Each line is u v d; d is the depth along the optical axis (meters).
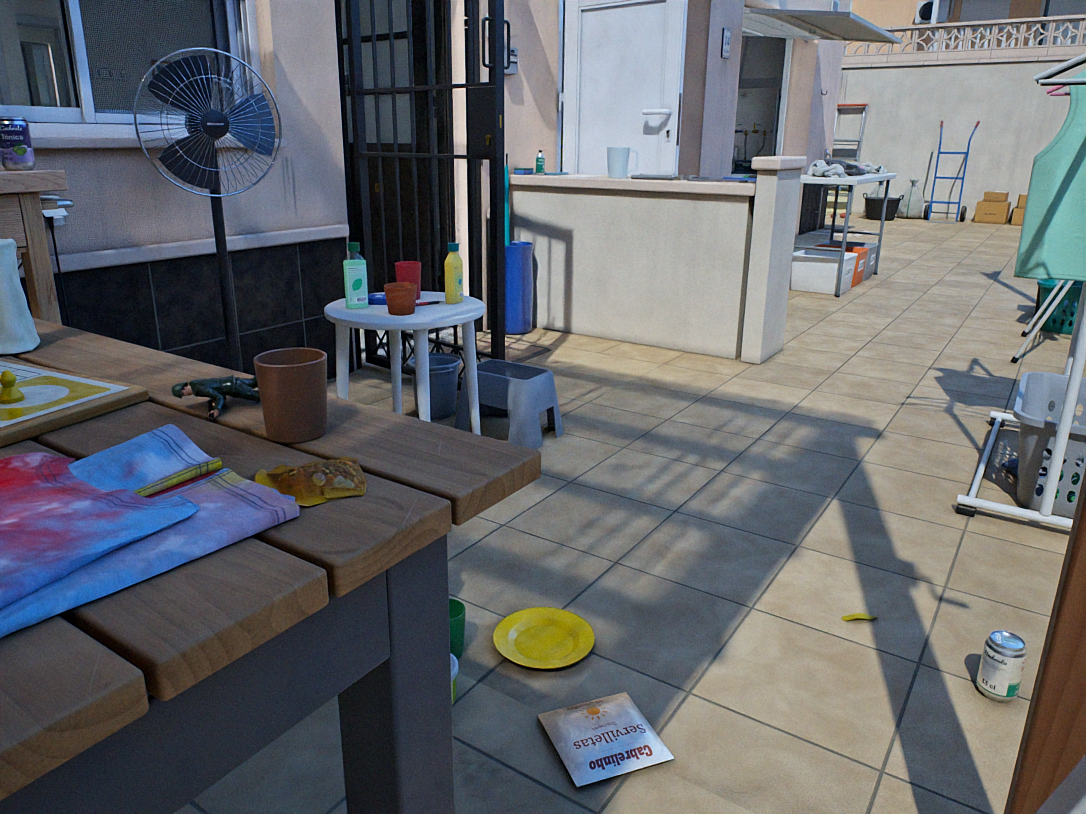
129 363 0.778
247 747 0.426
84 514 0.445
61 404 0.620
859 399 3.063
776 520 2.080
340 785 1.217
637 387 3.189
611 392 3.124
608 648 1.551
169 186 2.560
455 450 0.567
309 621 0.448
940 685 1.452
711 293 3.589
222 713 0.407
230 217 2.764
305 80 2.923
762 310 3.453
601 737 1.278
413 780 0.560
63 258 2.297
